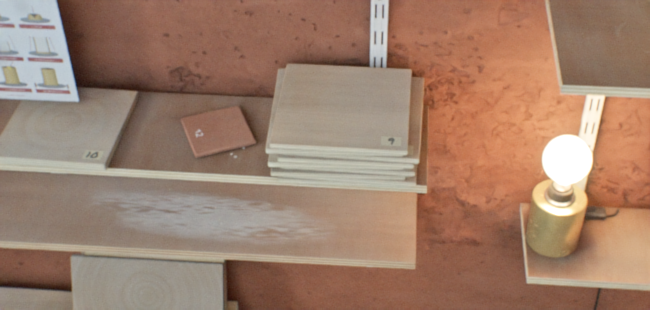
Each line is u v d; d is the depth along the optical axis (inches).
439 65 62.13
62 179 69.58
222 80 64.05
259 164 58.73
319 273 75.57
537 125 64.51
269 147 55.61
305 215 66.41
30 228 65.74
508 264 73.16
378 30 59.87
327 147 55.08
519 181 68.00
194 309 72.78
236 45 62.37
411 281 75.37
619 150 65.41
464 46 60.81
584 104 63.13
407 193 68.01
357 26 60.41
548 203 62.20
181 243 64.47
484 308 76.77
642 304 74.67
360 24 60.32
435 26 59.98
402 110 57.56
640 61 50.81
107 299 73.18
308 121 56.86
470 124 65.07
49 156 58.70
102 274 72.67
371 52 60.98
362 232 65.07
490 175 67.82
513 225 70.56
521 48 60.52
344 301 77.46
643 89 49.01
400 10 59.49
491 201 69.18
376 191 68.20
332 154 55.50
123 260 72.22
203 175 58.25
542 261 63.69
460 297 76.08
